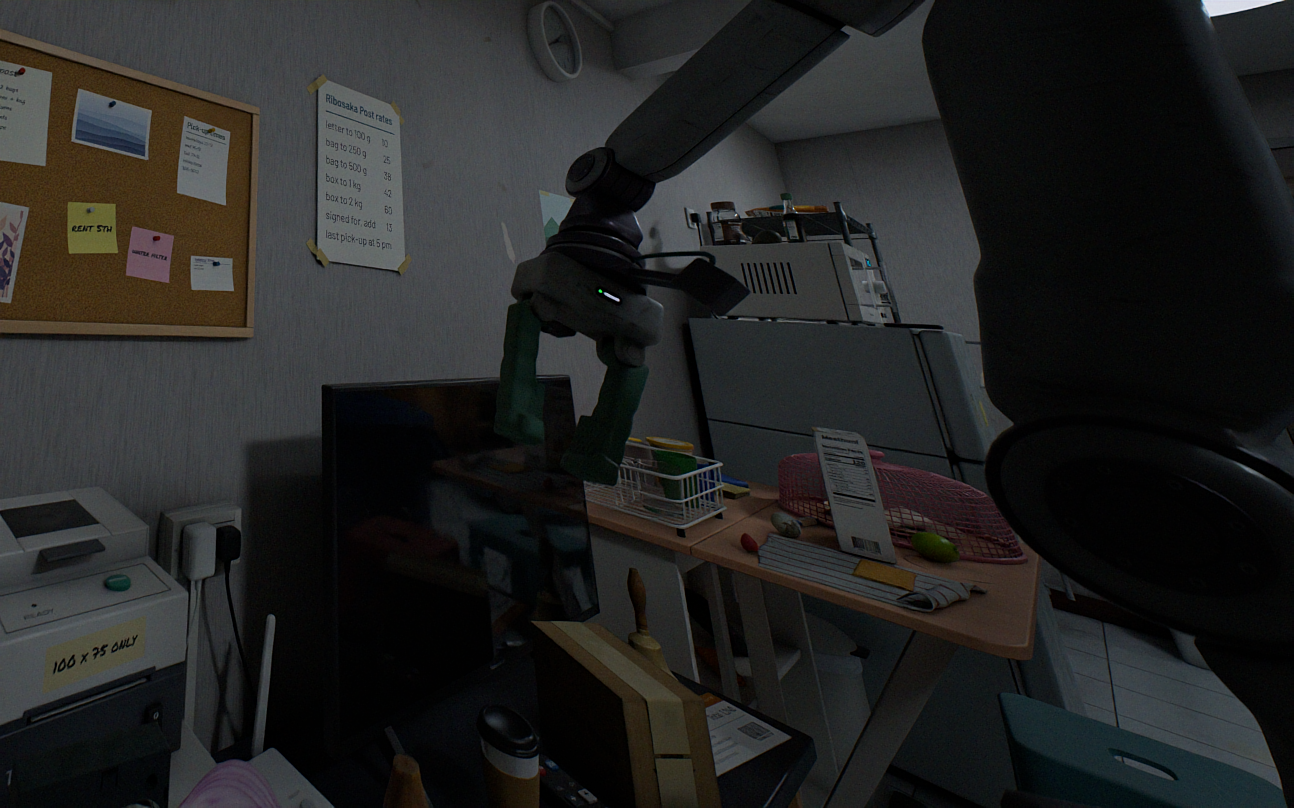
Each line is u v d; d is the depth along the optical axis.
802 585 0.908
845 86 2.646
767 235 1.941
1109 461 0.218
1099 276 0.234
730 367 1.822
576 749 0.735
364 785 0.675
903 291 2.950
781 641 1.387
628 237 0.401
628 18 2.158
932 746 1.379
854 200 3.160
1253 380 0.203
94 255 0.780
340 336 1.030
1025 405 0.245
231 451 0.851
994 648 0.759
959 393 1.448
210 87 0.978
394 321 1.124
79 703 0.429
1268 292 0.203
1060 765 0.918
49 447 0.704
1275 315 0.201
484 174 1.440
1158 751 0.960
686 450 1.385
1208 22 0.234
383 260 1.134
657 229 2.051
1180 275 0.219
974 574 0.982
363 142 1.177
